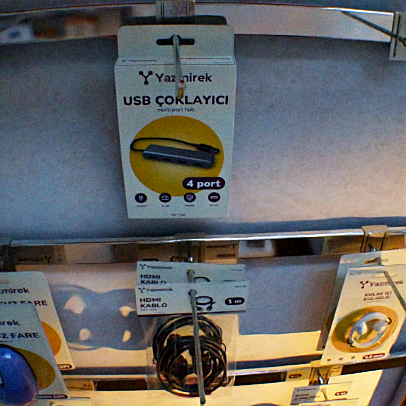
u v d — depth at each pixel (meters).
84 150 0.442
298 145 0.462
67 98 0.412
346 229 0.507
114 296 0.546
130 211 0.425
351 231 0.503
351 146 0.467
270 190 0.487
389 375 0.698
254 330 0.600
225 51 0.359
